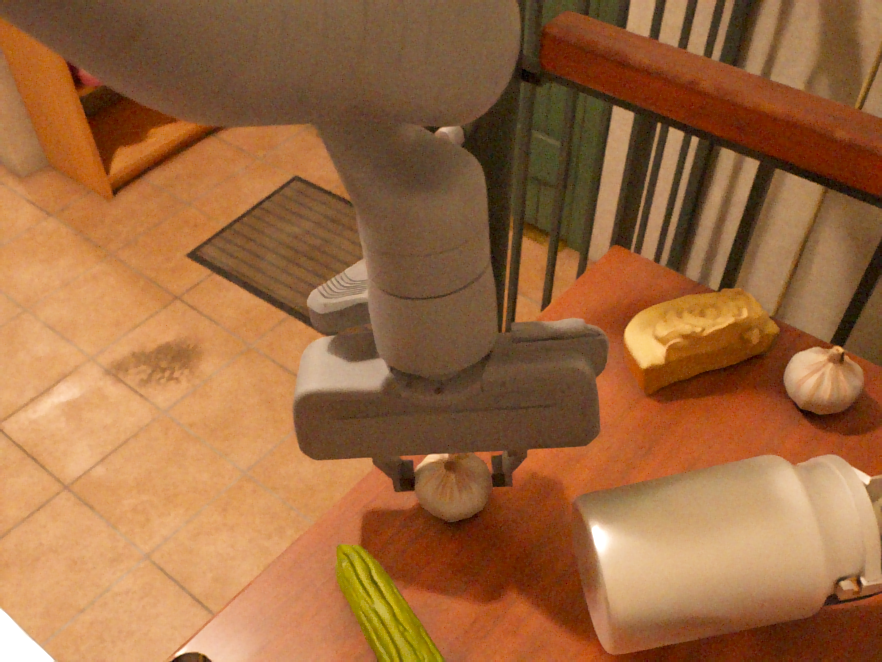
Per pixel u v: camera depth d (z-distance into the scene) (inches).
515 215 47.49
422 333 18.76
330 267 79.84
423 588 23.77
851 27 53.02
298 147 91.77
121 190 88.76
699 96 27.28
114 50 9.78
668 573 18.27
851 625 22.54
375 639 21.63
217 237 83.15
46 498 66.15
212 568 61.82
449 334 18.80
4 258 83.23
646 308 29.74
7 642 23.99
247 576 61.29
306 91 11.71
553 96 70.96
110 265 81.89
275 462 67.16
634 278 30.65
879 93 54.31
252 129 94.15
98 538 63.78
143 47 9.78
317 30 11.11
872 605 22.85
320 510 64.32
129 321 77.25
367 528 25.00
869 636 22.34
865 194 26.10
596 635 22.71
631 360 27.31
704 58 27.75
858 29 52.83
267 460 67.31
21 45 79.02
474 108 14.88
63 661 58.10
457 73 14.07
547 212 79.43
